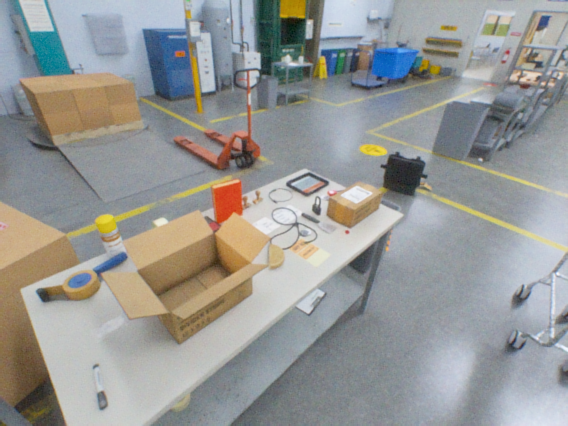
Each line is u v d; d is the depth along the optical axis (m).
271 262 1.256
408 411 1.617
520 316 2.177
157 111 5.796
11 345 1.442
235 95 7.134
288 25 8.352
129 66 6.243
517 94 4.308
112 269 1.217
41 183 3.377
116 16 5.642
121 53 6.044
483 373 1.812
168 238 1.092
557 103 8.012
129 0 5.766
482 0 9.906
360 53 10.756
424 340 1.977
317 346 1.904
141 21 6.052
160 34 5.707
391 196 3.526
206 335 0.995
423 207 3.358
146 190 3.364
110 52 5.907
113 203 3.119
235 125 5.344
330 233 1.486
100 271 1.167
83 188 3.334
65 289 1.056
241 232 1.139
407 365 1.830
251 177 3.745
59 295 1.094
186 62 6.280
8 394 1.498
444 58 11.296
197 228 1.159
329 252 1.368
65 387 0.841
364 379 1.747
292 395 1.655
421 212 3.270
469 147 4.443
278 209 1.640
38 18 4.549
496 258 2.697
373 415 1.592
